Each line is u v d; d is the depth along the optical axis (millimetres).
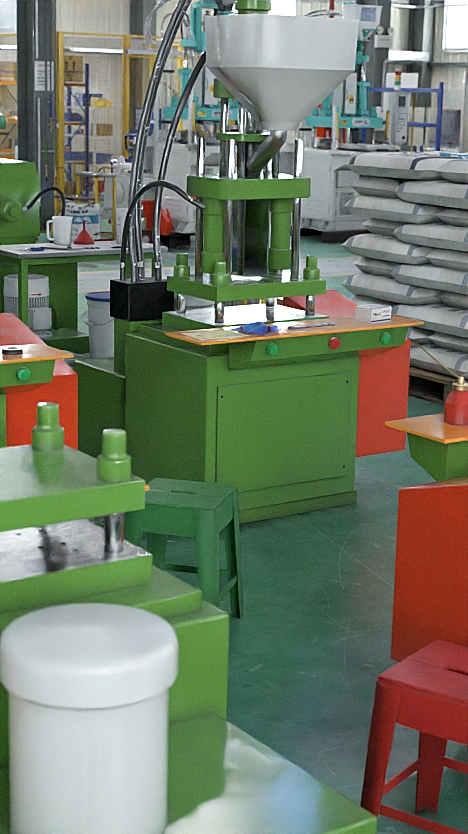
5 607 2699
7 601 2699
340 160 16539
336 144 16763
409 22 28059
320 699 4162
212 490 4630
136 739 2282
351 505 6124
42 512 2721
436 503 3721
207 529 4452
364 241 8678
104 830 2286
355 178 16791
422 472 6686
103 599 2781
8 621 2655
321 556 5443
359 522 5885
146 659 2252
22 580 2708
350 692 4215
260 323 5519
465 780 3691
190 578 5163
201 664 2823
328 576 5220
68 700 2218
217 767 2630
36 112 16925
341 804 2504
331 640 4611
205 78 15460
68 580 2766
